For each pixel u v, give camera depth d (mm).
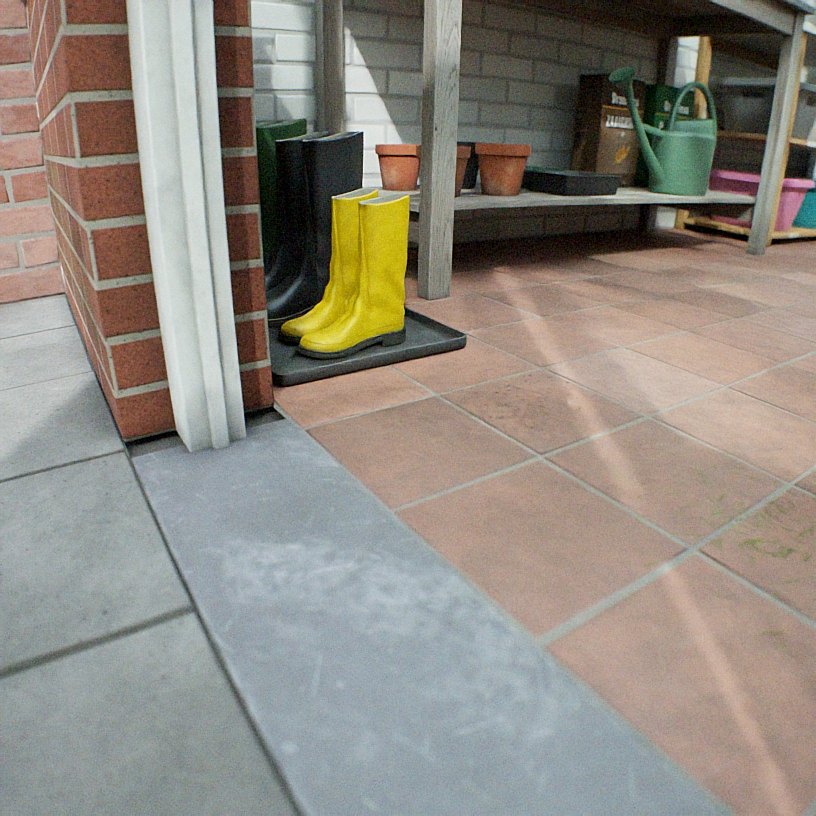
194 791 321
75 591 467
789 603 465
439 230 1238
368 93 1582
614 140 1838
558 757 344
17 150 1183
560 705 379
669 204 2270
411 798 321
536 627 452
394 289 974
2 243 1241
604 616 461
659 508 594
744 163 2689
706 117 2400
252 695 384
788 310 1337
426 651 423
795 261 1967
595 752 346
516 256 1779
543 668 408
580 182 1527
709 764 339
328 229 1094
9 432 716
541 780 330
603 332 1120
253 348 750
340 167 1050
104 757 336
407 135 1696
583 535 556
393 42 1558
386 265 944
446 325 1061
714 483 638
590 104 1782
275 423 756
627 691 394
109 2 512
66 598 459
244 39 597
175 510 574
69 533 536
